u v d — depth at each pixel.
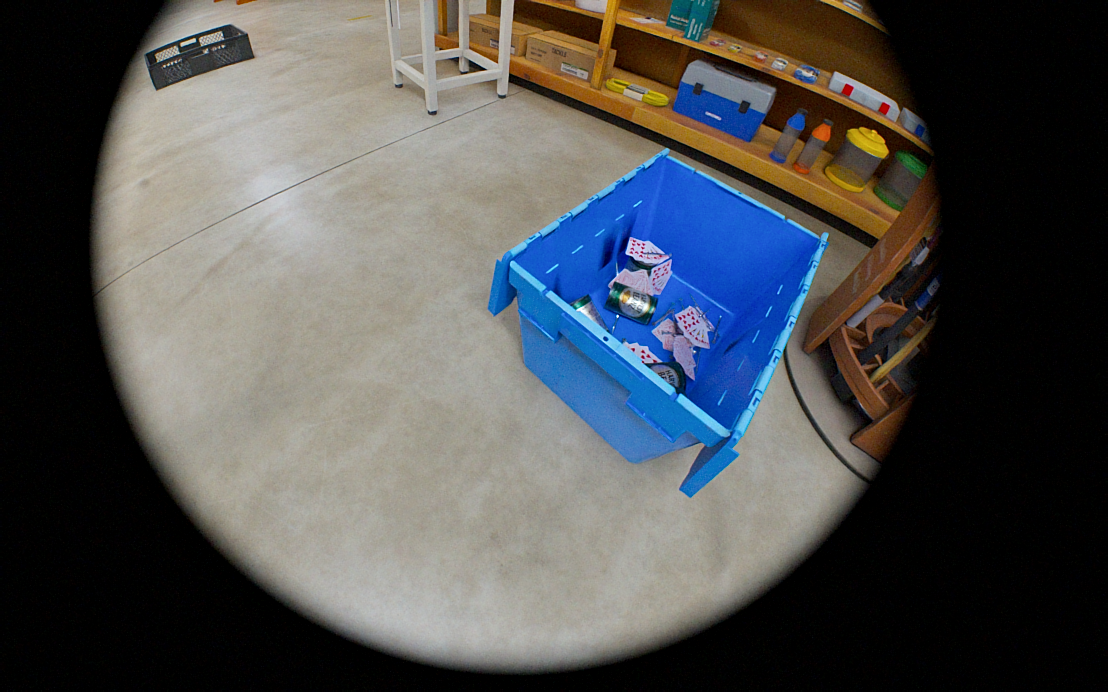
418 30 2.566
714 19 1.514
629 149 1.528
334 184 1.200
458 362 0.791
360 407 0.703
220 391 0.686
